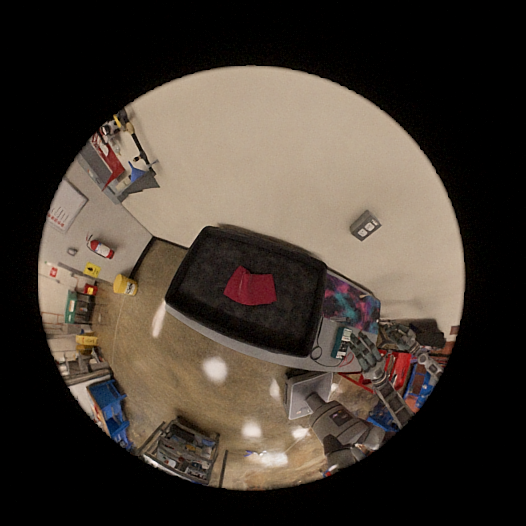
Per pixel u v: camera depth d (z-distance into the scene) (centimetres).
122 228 79.7
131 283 108.6
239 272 51.0
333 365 37.7
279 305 47.4
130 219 86.8
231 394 83.7
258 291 48.4
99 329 81.0
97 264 54.1
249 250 56.1
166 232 109.3
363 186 14.4
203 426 54.9
